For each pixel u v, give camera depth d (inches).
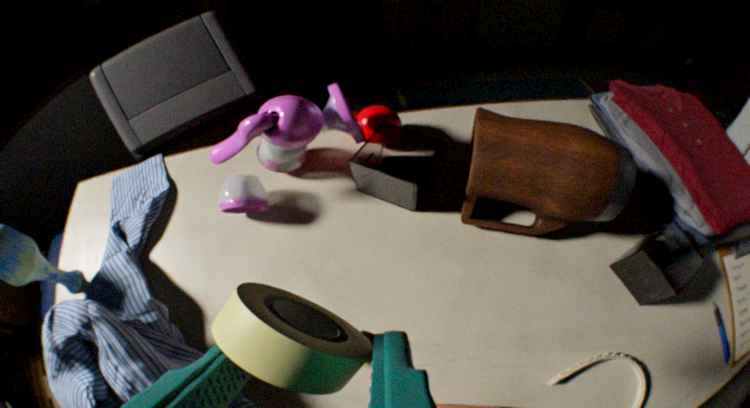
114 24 41.67
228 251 15.89
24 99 28.49
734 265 12.55
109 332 9.49
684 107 15.43
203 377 3.15
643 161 14.92
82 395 7.63
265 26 64.68
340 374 3.83
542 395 11.54
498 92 59.64
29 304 24.92
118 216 17.38
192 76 24.49
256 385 12.69
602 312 12.97
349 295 14.46
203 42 23.56
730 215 10.60
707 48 56.12
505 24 57.86
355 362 3.92
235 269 15.41
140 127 24.52
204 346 13.62
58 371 8.07
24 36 35.64
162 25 41.83
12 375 20.15
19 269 10.24
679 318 12.09
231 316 3.86
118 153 41.15
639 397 10.31
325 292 14.60
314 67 64.12
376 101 60.01
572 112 18.91
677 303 12.50
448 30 59.34
